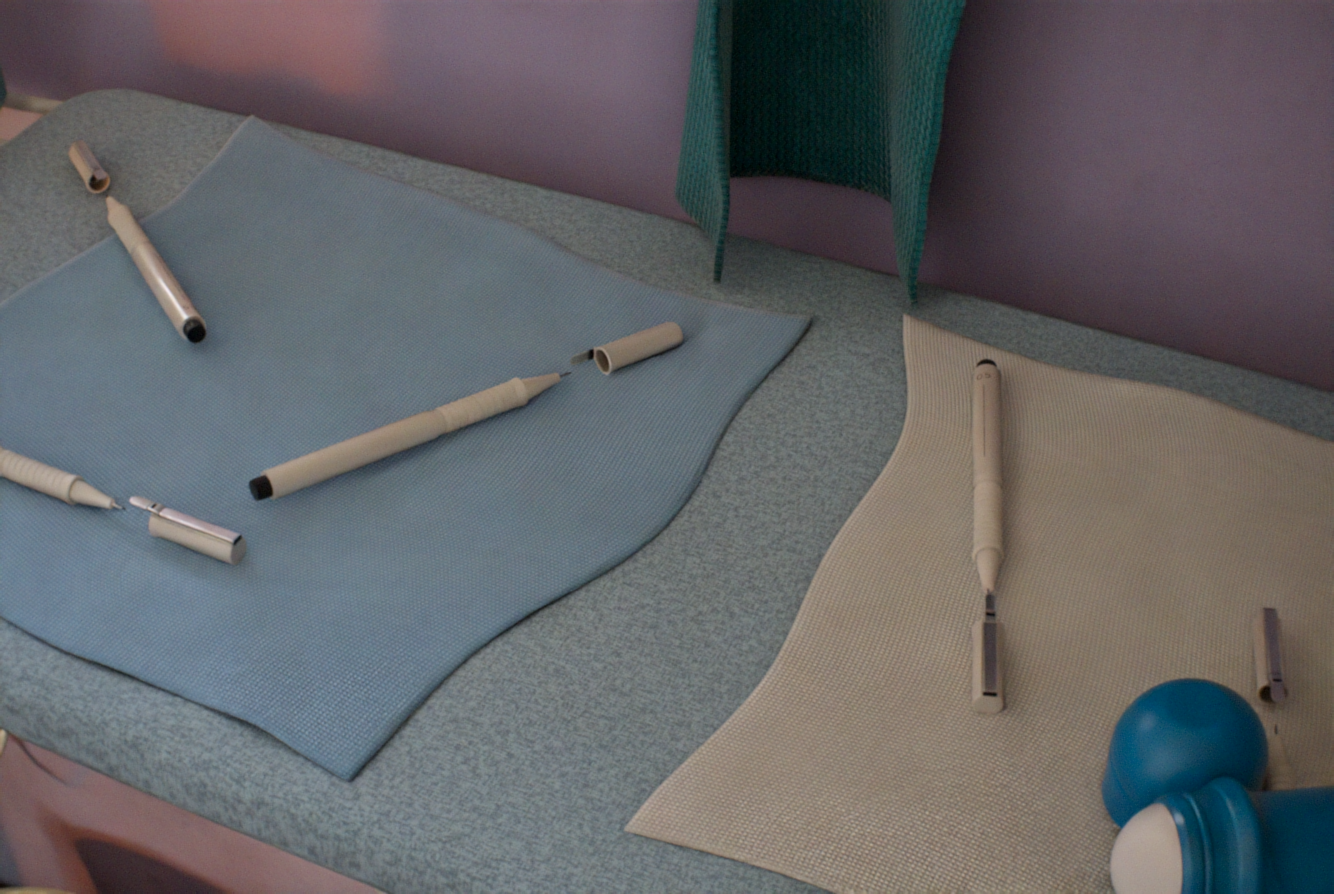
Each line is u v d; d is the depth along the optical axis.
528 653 0.618
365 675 0.606
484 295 0.775
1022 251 0.809
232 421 0.707
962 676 0.612
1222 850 0.495
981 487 0.674
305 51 0.907
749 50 0.796
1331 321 0.766
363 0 0.877
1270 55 0.717
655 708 0.600
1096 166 0.774
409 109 0.900
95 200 0.831
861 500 0.681
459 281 0.783
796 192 0.840
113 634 0.615
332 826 0.563
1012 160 0.788
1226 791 0.507
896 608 0.637
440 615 0.629
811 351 0.752
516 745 0.586
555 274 0.789
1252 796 0.512
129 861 1.384
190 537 0.644
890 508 0.677
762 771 0.579
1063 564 0.655
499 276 0.787
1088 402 0.729
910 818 0.564
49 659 0.607
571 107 0.863
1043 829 0.561
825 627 0.629
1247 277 0.772
